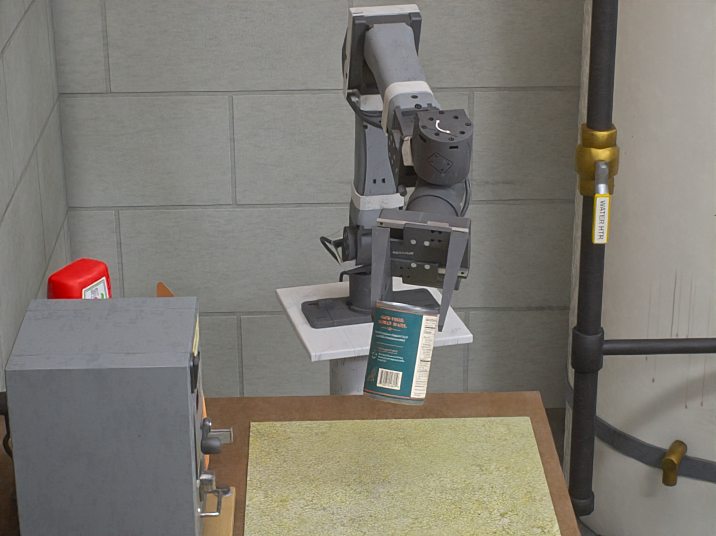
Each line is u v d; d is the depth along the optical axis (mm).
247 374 3019
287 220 2907
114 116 2825
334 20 2773
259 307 2969
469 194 1917
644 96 2295
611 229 2418
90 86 2803
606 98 2127
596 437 2559
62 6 2749
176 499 1655
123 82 2802
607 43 2098
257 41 2782
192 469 1644
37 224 2564
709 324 2341
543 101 2838
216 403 2069
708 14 2188
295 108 2829
